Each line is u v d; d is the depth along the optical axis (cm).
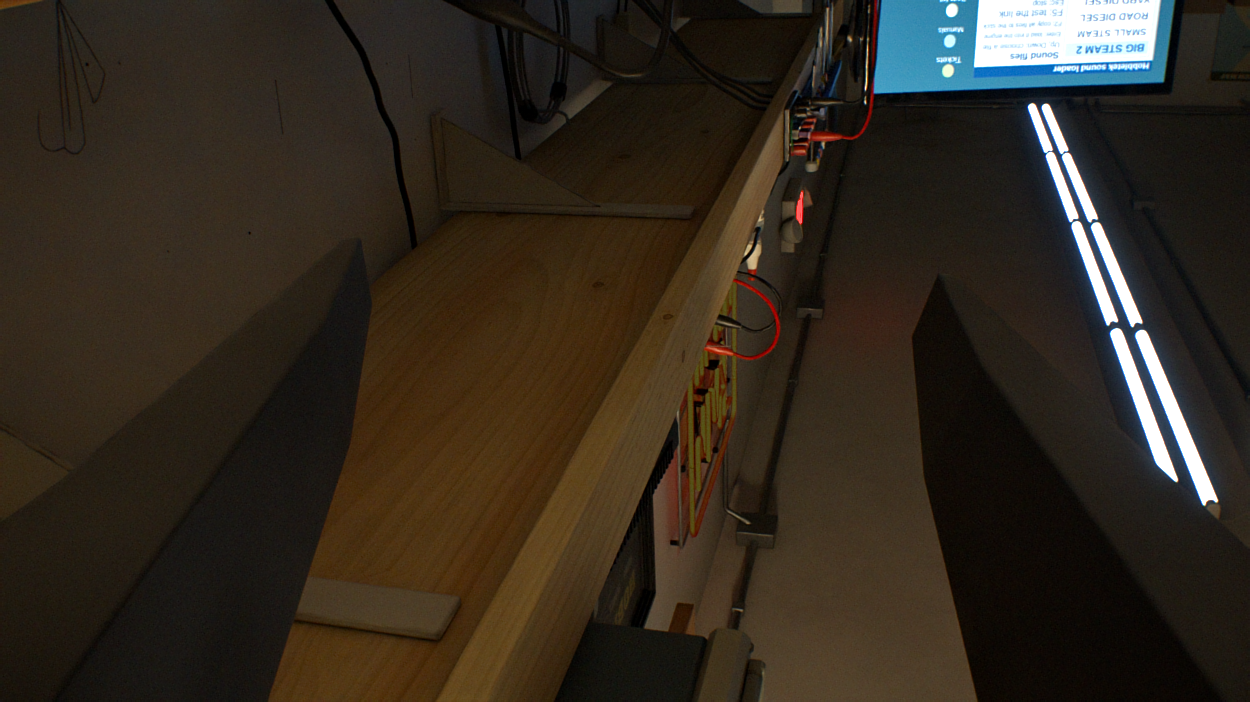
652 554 181.2
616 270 93.4
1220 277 469.4
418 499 62.0
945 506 10.5
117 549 7.1
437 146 108.5
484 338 81.8
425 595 53.2
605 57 164.6
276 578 9.5
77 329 62.7
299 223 85.5
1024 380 9.4
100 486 7.6
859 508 323.6
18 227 58.0
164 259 69.9
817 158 146.5
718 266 86.6
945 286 10.7
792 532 314.3
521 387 74.2
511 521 59.6
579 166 123.6
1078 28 180.8
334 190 90.4
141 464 7.8
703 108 146.8
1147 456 8.6
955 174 625.0
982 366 9.5
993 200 579.1
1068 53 182.3
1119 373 382.0
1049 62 183.0
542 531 50.5
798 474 342.4
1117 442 8.7
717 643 53.3
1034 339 422.5
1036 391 9.2
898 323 442.2
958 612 10.3
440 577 55.3
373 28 95.3
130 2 65.3
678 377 73.3
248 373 8.9
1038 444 8.6
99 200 63.9
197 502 7.6
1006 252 508.7
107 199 64.5
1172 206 557.2
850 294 471.9
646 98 154.1
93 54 62.5
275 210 82.1
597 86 164.4
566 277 92.4
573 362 77.4
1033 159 603.5
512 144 130.6
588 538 53.4
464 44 114.8
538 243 100.6
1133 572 7.5
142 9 66.4
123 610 6.8
